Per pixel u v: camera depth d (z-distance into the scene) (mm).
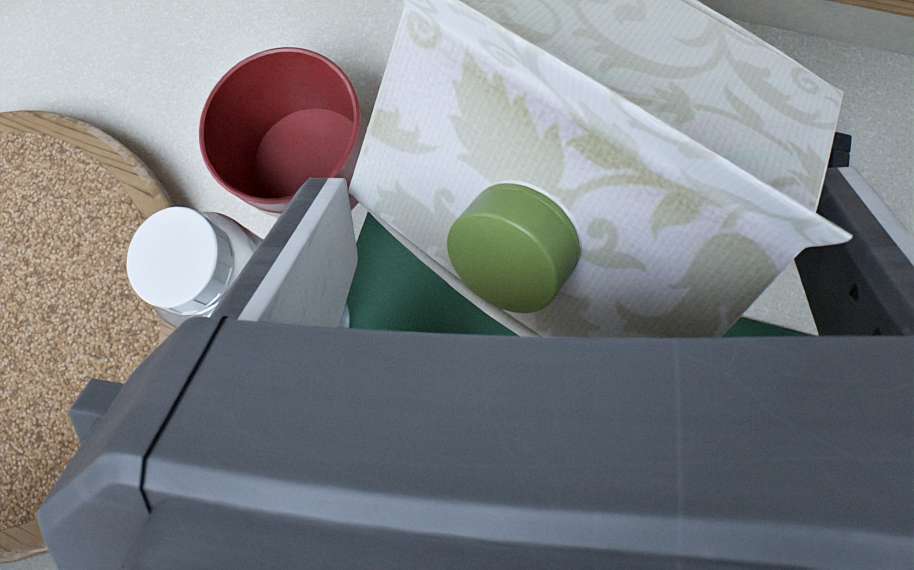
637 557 55
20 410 431
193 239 317
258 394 78
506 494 61
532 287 113
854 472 55
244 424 74
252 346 85
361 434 71
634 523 56
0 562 391
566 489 60
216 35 566
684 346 73
